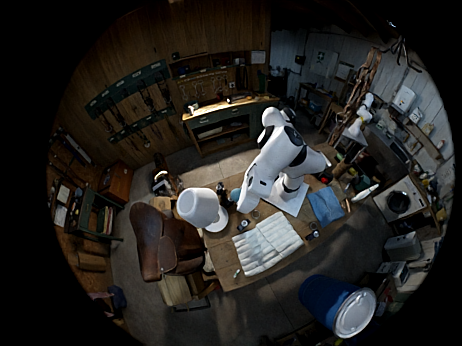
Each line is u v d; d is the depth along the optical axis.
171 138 1.921
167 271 0.390
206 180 1.806
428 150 0.582
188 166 1.972
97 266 0.513
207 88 1.538
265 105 1.711
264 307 0.821
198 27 0.754
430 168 0.584
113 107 0.891
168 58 0.926
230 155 2.104
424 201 0.559
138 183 1.750
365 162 1.774
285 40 2.270
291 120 0.629
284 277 1.033
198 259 0.601
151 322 0.466
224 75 1.458
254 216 0.734
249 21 0.864
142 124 1.408
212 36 0.925
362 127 1.441
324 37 1.356
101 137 1.061
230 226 0.696
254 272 0.524
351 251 1.102
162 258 0.426
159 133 1.718
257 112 1.768
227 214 0.724
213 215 0.460
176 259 0.463
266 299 0.882
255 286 0.984
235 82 1.636
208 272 0.949
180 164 2.002
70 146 0.570
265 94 1.684
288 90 3.412
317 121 2.586
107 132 1.094
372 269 0.860
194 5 0.471
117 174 1.380
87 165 0.967
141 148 1.711
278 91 3.526
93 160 1.129
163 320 0.551
